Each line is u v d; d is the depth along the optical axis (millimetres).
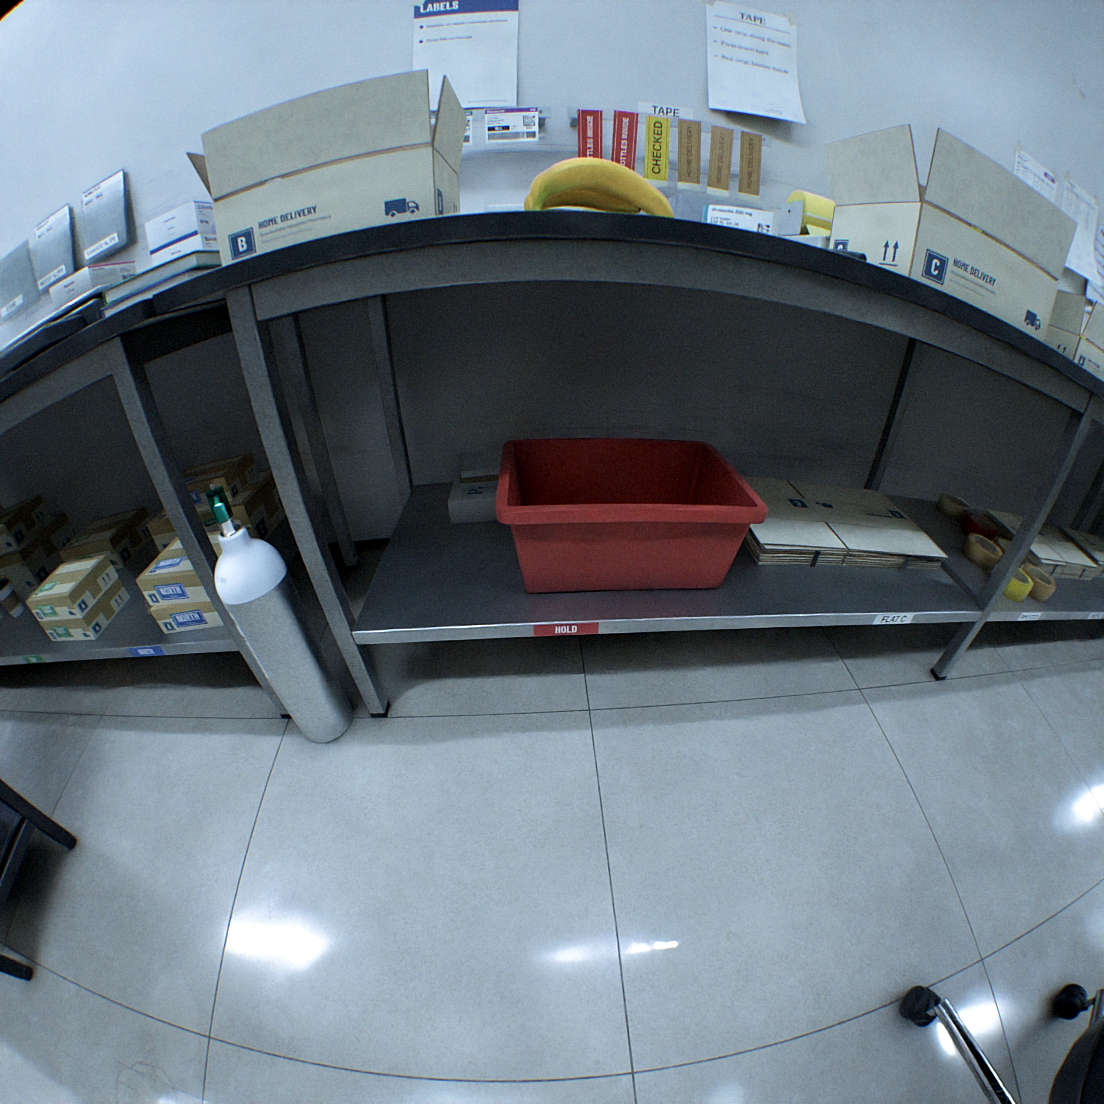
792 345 921
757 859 638
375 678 783
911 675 910
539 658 947
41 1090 221
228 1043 400
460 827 683
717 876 623
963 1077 335
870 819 669
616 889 615
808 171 604
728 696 875
